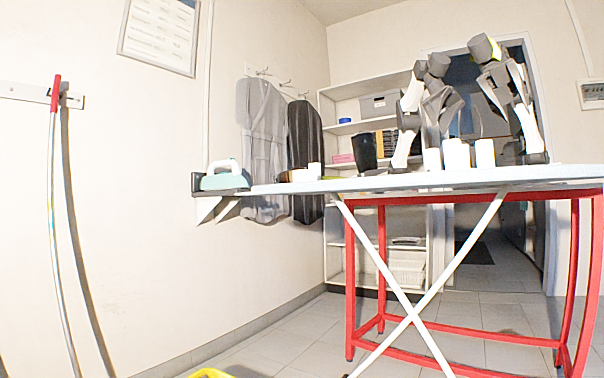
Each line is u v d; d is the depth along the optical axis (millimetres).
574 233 783
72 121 804
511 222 3252
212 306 1298
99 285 859
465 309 1590
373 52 2336
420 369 1042
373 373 1069
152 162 1082
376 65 2325
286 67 1962
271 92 1650
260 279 1615
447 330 1160
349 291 1191
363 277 2256
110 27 896
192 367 1144
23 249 652
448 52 1965
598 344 789
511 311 1410
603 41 1167
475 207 4820
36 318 654
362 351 1273
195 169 1270
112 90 928
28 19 628
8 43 587
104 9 864
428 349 1198
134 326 951
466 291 1906
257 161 1515
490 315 1427
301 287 1987
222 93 1427
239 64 1542
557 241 1461
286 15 2003
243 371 1140
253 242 1584
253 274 1567
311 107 2065
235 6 1515
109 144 925
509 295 1661
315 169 843
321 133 2185
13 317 592
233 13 1501
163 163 1126
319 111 2276
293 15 2095
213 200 1172
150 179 1072
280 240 1802
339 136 2537
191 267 1217
